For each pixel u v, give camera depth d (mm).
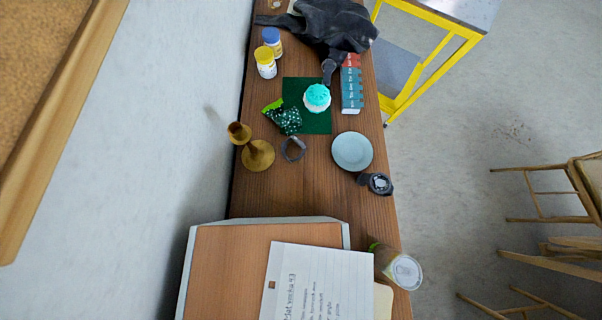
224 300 220
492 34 1825
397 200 1277
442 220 1243
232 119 468
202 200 327
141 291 202
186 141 281
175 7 255
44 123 114
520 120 1514
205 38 335
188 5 284
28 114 112
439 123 1483
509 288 1126
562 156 1420
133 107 192
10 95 105
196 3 306
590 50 1793
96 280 158
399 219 1237
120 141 178
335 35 518
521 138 1461
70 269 140
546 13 1949
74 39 133
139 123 199
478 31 660
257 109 503
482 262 1168
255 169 444
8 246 100
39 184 112
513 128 1488
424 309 1079
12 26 106
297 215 418
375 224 417
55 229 131
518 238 1220
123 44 181
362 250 399
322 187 440
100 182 160
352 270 232
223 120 414
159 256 228
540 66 1708
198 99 313
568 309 1099
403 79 1217
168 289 243
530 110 1548
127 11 185
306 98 448
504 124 1497
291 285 225
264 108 502
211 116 358
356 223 416
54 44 124
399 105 1269
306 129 484
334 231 248
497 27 1859
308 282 227
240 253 237
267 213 418
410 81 1338
